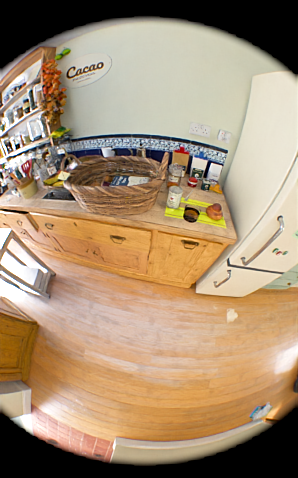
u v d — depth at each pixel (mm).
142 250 908
